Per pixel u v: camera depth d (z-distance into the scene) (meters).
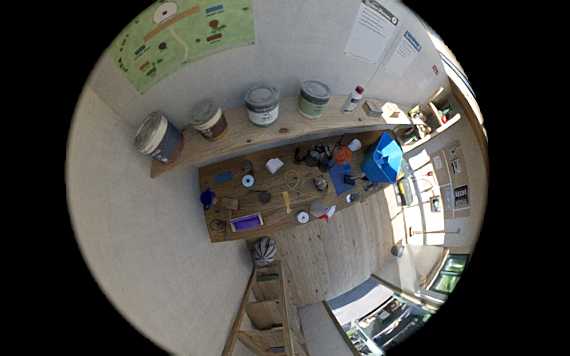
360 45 0.202
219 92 0.350
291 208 0.810
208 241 0.696
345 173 0.883
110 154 0.135
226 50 0.206
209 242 0.703
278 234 1.569
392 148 0.784
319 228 1.597
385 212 1.643
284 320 0.385
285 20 0.144
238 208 0.774
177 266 0.327
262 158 0.899
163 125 0.266
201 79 0.268
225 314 0.369
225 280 0.639
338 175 0.877
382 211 1.650
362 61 0.277
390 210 1.650
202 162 0.814
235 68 0.279
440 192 0.717
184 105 0.331
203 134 0.349
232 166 0.878
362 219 1.623
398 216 1.609
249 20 0.130
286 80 0.379
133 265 0.113
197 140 0.401
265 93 0.324
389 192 1.745
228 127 0.416
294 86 0.415
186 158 0.381
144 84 0.152
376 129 1.019
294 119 0.430
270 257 1.190
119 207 0.155
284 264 1.444
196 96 0.322
